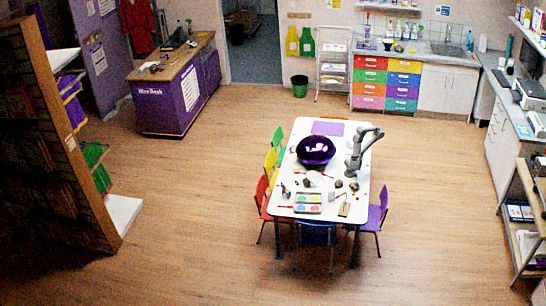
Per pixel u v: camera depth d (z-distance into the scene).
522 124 3.074
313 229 2.882
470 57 4.241
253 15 7.293
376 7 4.610
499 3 4.036
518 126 3.053
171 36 5.118
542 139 2.873
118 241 3.506
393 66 4.470
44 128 2.610
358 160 2.997
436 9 4.381
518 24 3.597
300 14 4.925
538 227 2.365
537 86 3.298
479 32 4.379
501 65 4.031
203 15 5.271
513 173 3.063
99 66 5.214
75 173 2.836
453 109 4.592
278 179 3.245
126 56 5.861
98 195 3.162
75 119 3.308
